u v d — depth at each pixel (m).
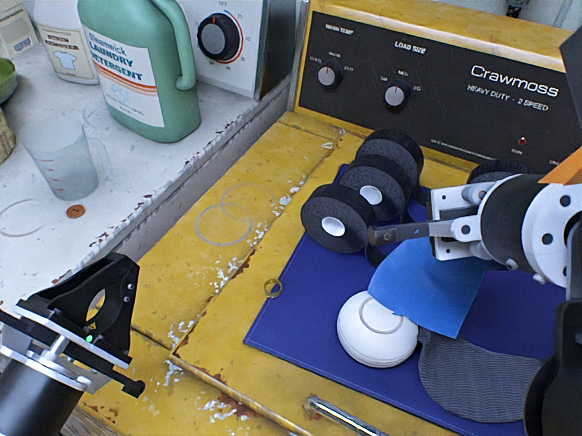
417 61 0.655
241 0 0.737
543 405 0.213
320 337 0.473
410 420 0.422
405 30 0.644
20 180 0.653
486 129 0.653
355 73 0.704
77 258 0.561
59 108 0.776
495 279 0.528
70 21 0.743
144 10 0.584
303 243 0.559
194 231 0.594
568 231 0.231
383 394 0.434
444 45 0.629
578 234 0.202
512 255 0.244
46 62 0.879
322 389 0.440
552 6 0.719
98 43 0.640
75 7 0.739
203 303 0.521
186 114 0.702
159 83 0.639
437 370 0.447
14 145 0.706
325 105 0.751
